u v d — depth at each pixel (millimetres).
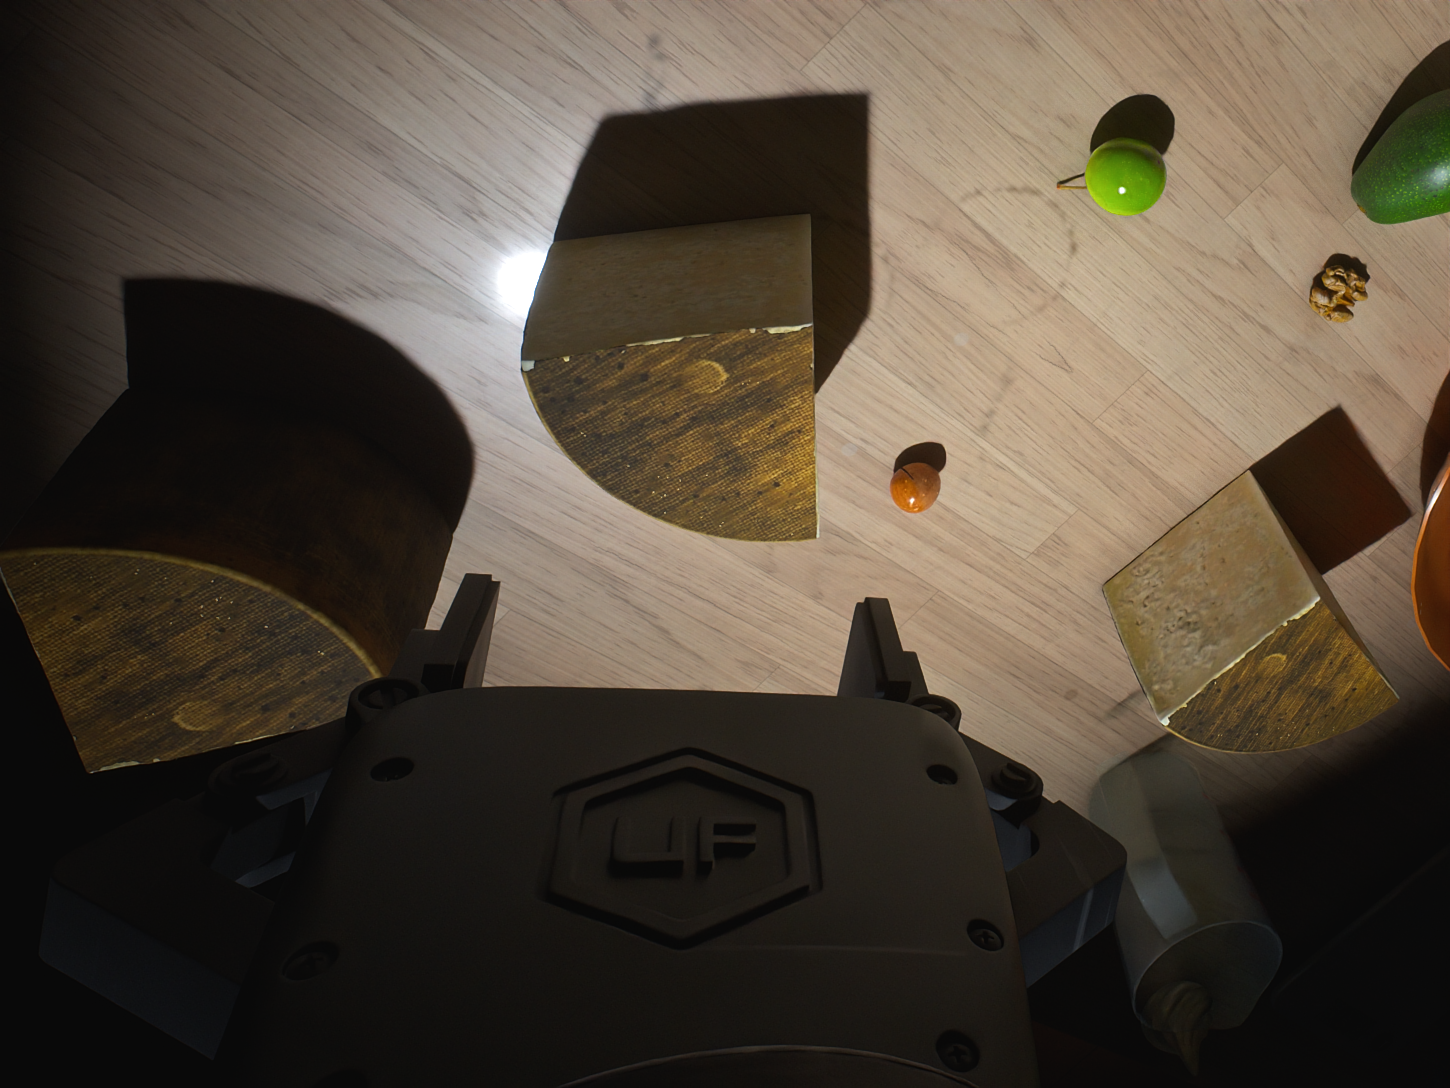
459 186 477
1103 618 671
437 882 149
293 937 139
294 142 453
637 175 495
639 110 485
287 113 448
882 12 497
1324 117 579
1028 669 670
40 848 1547
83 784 1528
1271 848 799
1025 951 193
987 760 234
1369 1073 952
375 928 141
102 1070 1392
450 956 138
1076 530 640
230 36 433
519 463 532
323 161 459
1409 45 577
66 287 451
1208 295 602
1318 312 615
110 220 446
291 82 445
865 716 205
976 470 605
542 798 167
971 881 172
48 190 436
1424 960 875
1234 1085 903
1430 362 663
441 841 156
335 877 148
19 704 1461
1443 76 589
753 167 508
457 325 499
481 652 238
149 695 419
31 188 434
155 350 469
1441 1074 985
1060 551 642
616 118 484
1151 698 586
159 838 173
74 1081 1366
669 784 177
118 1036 1427
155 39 426
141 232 451
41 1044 1374
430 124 464
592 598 571
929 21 504
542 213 491
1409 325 648
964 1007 149
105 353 464
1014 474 613
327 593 434
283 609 420
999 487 613
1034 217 556
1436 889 842
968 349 575
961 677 658
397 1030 128
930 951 156
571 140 482
